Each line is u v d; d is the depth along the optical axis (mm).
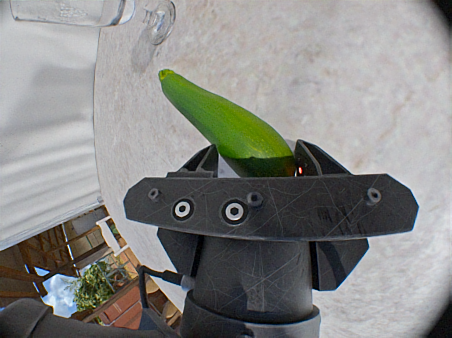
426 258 60
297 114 117
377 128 80
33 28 182
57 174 544
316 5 75
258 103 135
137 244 640
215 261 51
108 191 680
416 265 67
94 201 888
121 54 262
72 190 684
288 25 94
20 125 300
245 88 138
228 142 110
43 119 358
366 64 72
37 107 319
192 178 56
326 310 140
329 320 139
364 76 75
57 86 337
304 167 85
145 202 54
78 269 5354
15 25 144
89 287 12731
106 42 300
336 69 86
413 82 54
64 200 665
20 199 425
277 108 126
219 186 50
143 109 257
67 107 407
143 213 51
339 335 130
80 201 796
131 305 4055
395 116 69
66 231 6265
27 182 427
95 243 6809
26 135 338
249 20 111
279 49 107
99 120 466
